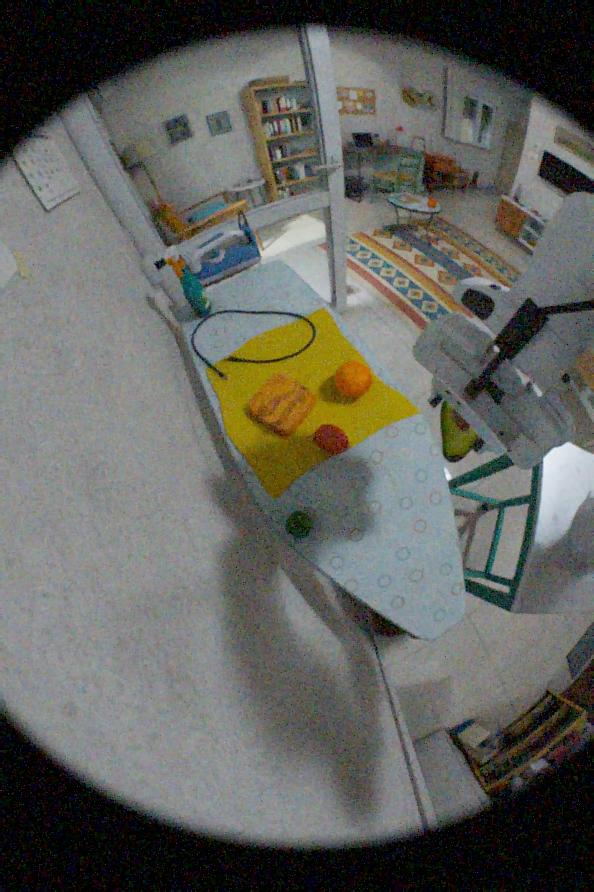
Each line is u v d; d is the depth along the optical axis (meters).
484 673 0.831
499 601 0.372
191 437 0.446
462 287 0.180
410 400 0.500
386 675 0.622
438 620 0.359
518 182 1.298
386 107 1.181
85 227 0.249
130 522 0.179
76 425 0.161
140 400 0.310
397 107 1.169
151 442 0.290
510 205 1.520
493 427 0.184
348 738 0.187
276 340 0.578
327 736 0.166
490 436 0.189
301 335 0.575
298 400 0.498
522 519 1.113
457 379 0.199
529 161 0.889
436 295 1.653
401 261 1.813
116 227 0.448
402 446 0.472
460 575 0.382
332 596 0.800
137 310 0.439
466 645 0.932
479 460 1.258
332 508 0.451
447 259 1.802
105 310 0.286
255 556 0.416
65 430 0.145
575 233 0.066
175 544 0.226
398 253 1.856
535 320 0.129
